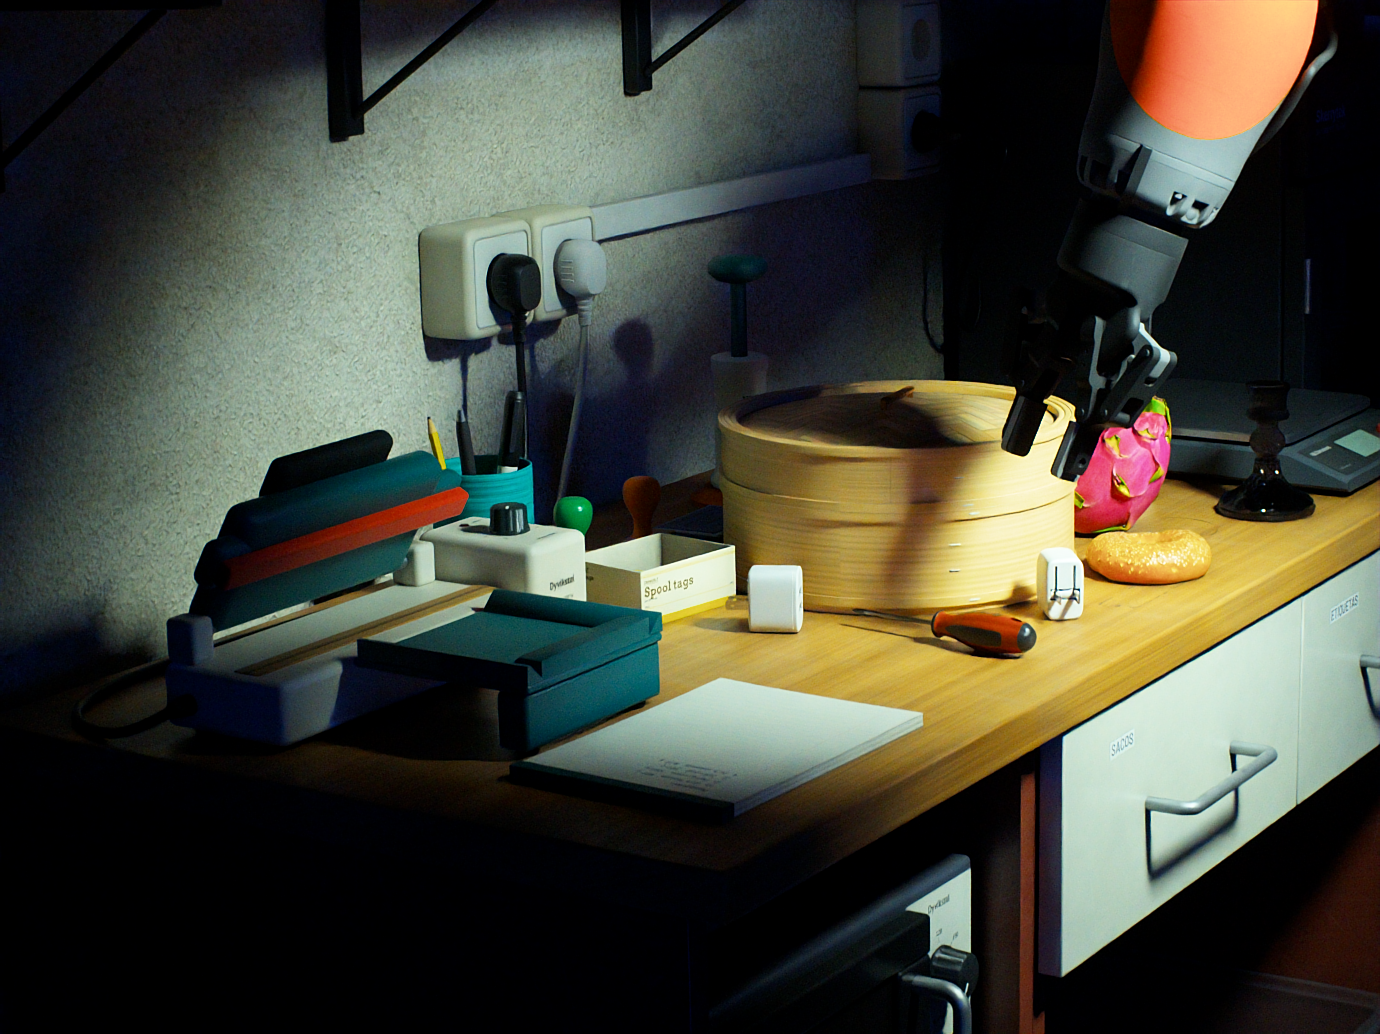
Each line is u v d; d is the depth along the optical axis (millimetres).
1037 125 2811
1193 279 2754
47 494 1944
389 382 2231
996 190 2752
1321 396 2544
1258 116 1860
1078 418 1905
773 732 1765
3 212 1884
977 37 2938
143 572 2029
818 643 1985
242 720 1778
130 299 1990
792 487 2054
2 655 1924
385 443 1892
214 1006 1788
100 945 1835
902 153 2744
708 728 1777
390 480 1889
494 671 1746
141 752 1781
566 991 1629
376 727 1822
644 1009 1601
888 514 2028
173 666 1805
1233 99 1842
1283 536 2244
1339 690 2293
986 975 1931
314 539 1836
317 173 2136
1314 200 2693
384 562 1943
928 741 1765
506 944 1647
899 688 1876
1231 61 1831
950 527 2035
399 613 1906
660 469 2547
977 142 2851
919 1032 1828
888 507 2027
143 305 2001
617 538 2294
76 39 1920
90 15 1928
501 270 2232
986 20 2950
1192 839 2079
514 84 2319
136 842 1797
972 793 1909
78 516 1971
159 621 2047
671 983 1587
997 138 2726
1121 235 1877
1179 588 2100
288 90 2100
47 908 1856
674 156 2515
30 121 1894
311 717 1780
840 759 1721
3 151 1877
